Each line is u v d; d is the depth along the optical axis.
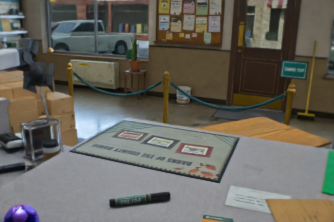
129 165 0.834
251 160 0.884
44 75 1.198
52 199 0.660
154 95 6.333
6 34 6.752
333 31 4.966
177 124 4.646
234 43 5.454
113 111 5.205
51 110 2.747
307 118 5.010
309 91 4.981
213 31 5.541
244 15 5.285
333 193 0.702
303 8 4.899
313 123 4.867
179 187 0.730
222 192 0.712
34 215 0.522
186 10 5.632
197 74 5.879
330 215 0.613
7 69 6.495
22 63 1.040
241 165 0.851
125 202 0.645
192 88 5.988
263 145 0.996
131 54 6.365
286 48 5.158
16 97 2.544
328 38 4.867
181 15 5.696
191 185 0.740
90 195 0.683
